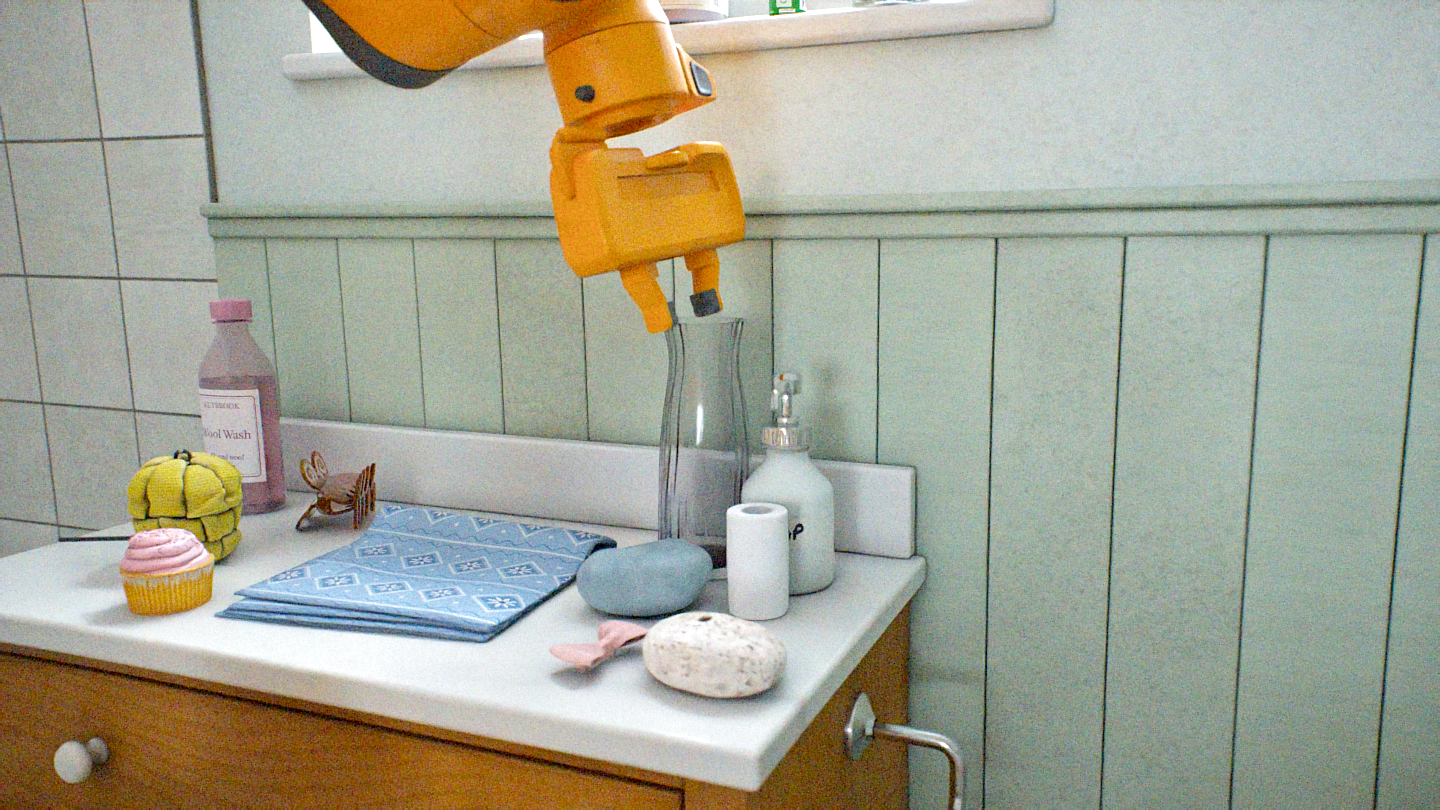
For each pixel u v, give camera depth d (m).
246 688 0.733
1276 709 0.842
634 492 1.001
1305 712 0.834
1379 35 0.759
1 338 1.353
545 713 0.640
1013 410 0.883
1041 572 0.895
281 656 0.727
